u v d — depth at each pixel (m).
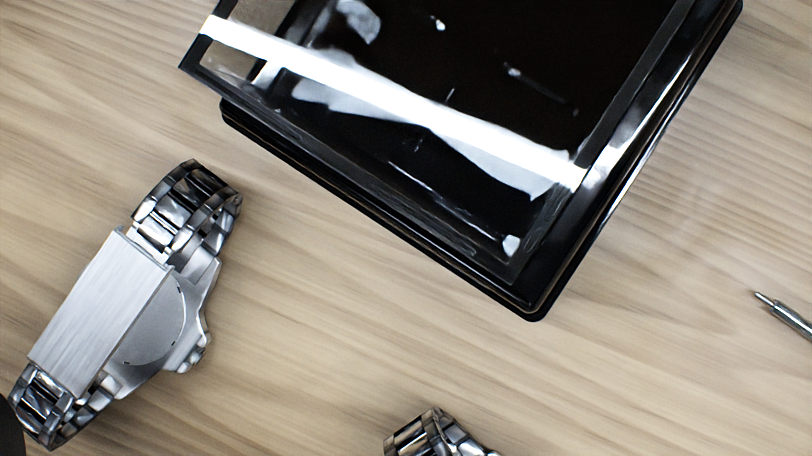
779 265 0.346
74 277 0.371
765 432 0.347
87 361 0.325
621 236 0.351
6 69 0.372
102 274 0.323
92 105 0.369
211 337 0.366
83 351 0.325
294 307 0.363
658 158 0.350
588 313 0.353
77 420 0.355
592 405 0.353
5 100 0.373
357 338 0.361
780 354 0.346
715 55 0.347
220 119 0.364
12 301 0.374
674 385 0.350
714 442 0.349
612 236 0.352
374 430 0.361
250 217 0.364
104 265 0.323
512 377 0.356
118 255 0.323
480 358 0.357
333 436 0.362
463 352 0.357
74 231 0.371
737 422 0.348
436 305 0.358
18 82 0.372
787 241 0.346
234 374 0.366
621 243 0.351
